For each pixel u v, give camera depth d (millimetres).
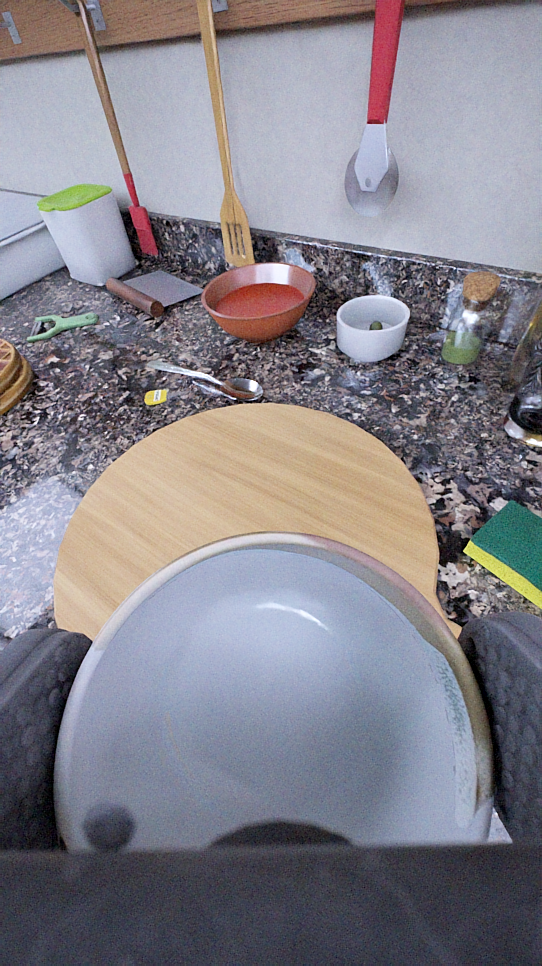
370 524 348
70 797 69
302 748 116
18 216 784
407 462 405
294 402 483
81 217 660
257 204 600
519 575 303
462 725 80
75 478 448
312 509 365
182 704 117
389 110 431
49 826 70
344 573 97
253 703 119
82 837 70
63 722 72
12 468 471
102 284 743
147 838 86
